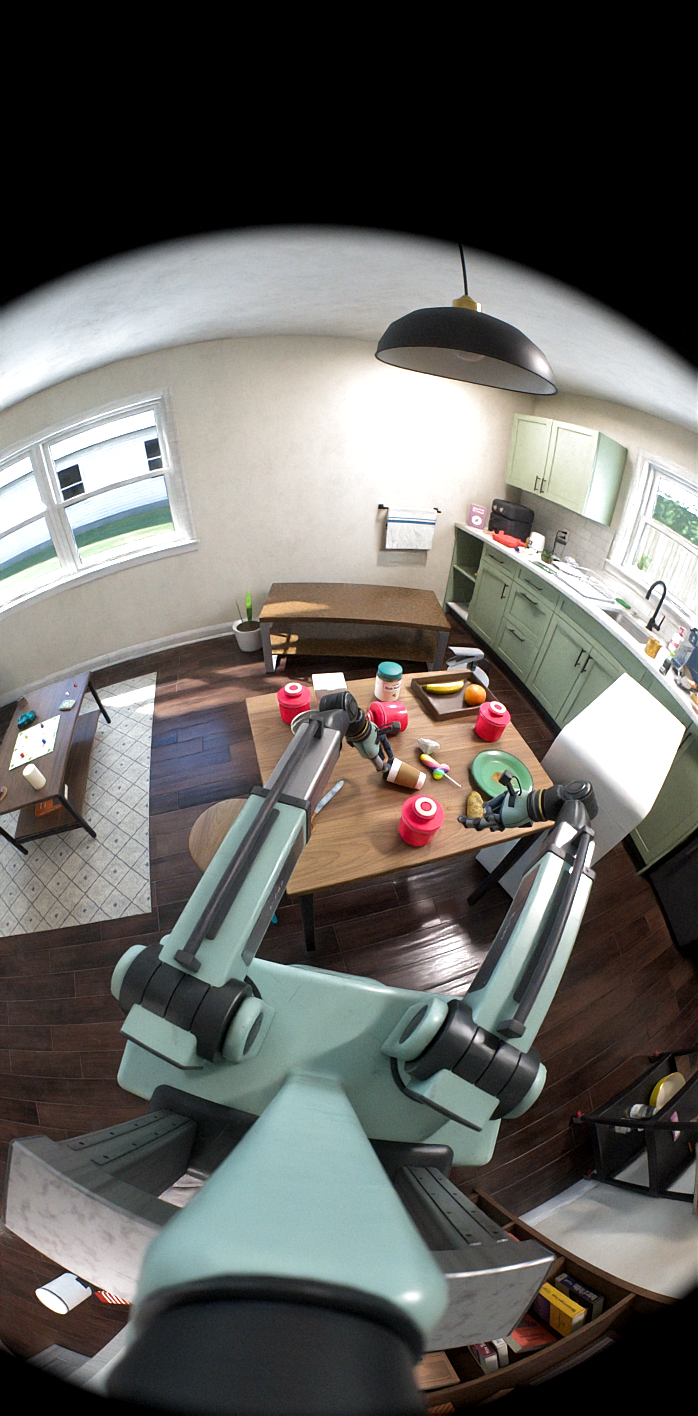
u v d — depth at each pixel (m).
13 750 1.629
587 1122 0.974
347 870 0.866
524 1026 0.303
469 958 1.453
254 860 0.461
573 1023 1.241
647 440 0.578
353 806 0.957
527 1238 0.480
